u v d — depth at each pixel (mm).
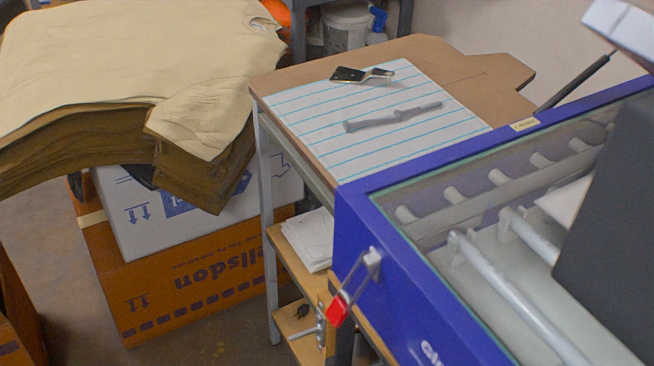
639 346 603
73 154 1212
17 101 1221
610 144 556
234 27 1348
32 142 1189
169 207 1491
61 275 1936
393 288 742
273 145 1541
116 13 1441
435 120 1057
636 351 609
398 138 1014
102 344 1746
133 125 1211
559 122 943
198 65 1242
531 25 1413
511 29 1475
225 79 1234
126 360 1708
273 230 1400
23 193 2226
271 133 1144
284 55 1814
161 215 1493
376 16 1702
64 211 2159
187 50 1280
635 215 556
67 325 1792
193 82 1217
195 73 1228
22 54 1332
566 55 1349
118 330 1664
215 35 1329
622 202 565
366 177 822
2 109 1230
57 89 1189
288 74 1165
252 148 1378
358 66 1194
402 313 742
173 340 1762
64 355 1715
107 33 1363
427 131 1032
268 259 1488
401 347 778
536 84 1460
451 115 1070
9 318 1329
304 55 1601
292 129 1027
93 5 1479
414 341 737
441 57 1230
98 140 1210
